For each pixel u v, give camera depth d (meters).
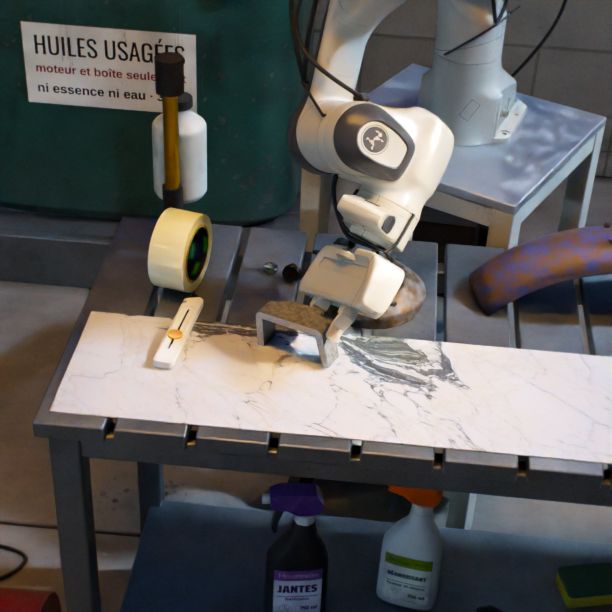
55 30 2.806
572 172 2.218
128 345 1.627
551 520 2.497
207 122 2.907
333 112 1.557
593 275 1.678
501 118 2.097
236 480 2.554
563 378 1.608
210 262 1.805
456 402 1.557
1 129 2.975
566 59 3.510
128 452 1.529
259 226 3.108
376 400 1.554
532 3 3.427
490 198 1.917
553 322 1.715
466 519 2.287
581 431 1.521
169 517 2.166
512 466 1.466
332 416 1.524
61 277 3.101
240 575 2.061
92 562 1.660
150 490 2.165
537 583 2.075
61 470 1.550
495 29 1.968
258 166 2.986
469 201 1.943
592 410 1.556
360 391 1.567
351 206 1.536
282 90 2.903
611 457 1.483
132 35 2.795
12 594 2.008
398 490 1.897
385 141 1.540
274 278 1.777
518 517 2.500
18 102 2.924
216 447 1.491
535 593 2.056
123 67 2.842
